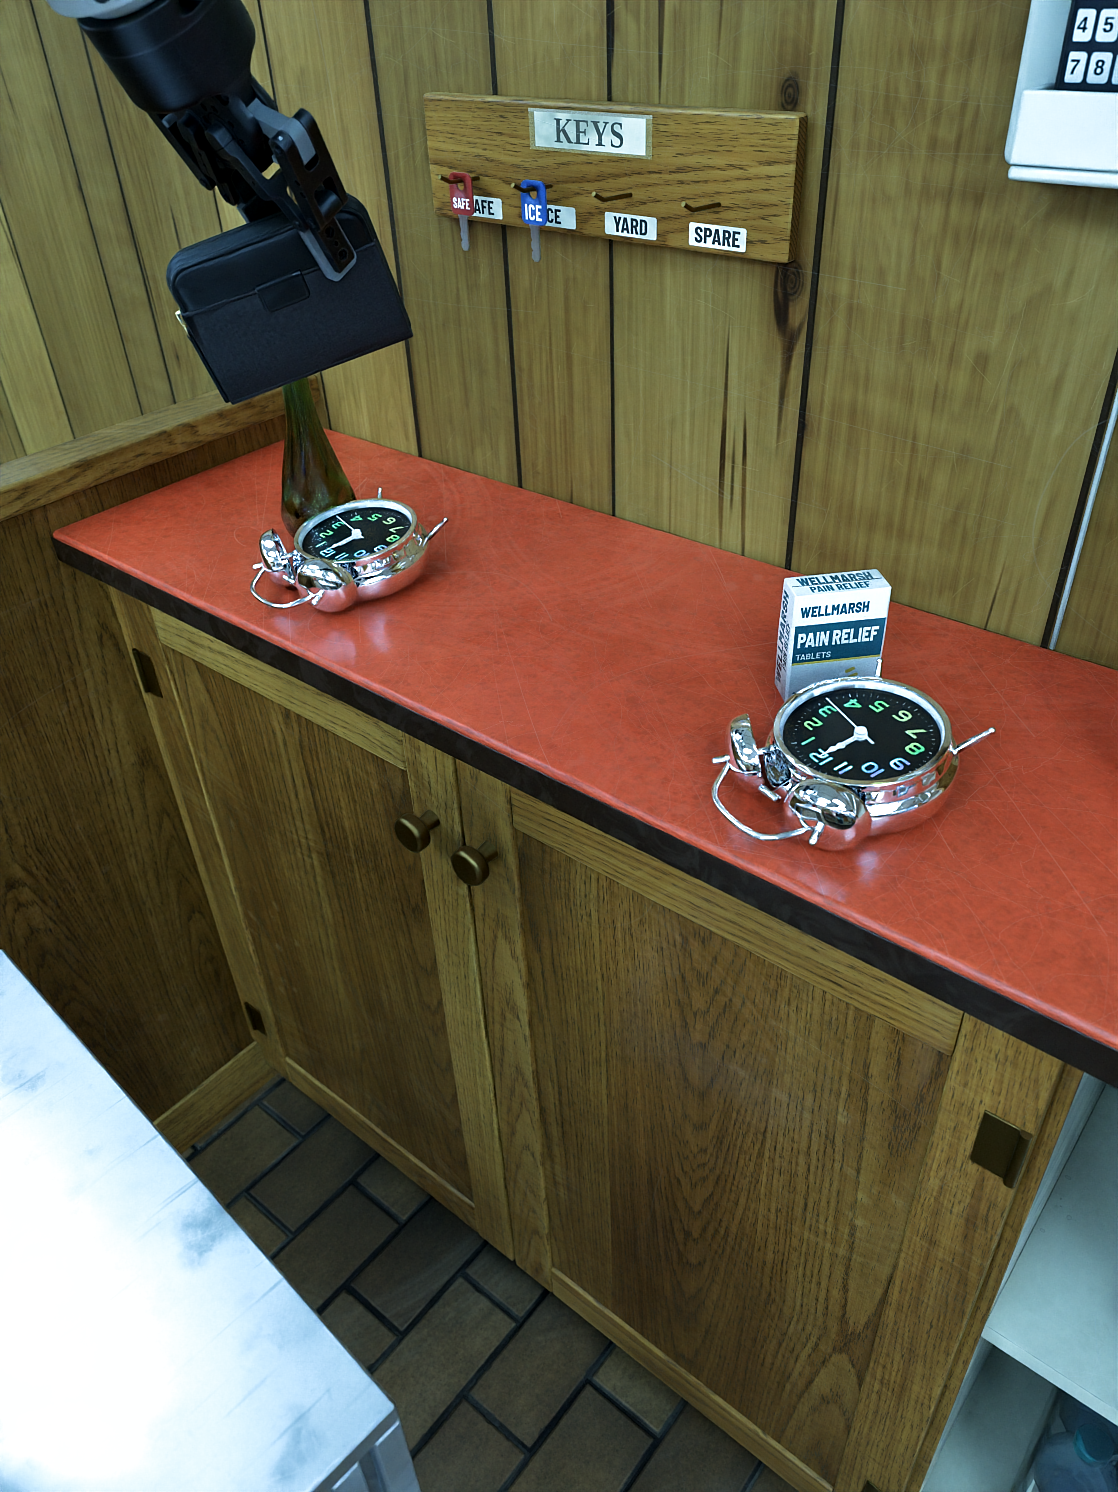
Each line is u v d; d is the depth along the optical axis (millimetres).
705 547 978
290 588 949
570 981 893
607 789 710
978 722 752
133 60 534
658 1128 917
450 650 856
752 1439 1088
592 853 779
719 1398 1099
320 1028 1324
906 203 738
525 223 924
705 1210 934
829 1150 777
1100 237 675
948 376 776
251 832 1168
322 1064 1383
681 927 761
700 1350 1076
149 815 1282
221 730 1091
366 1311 1346
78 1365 518
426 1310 1344
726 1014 777
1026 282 714
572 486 1060
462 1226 1429
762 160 768
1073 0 580
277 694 968
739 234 805
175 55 533
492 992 980
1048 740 732
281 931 1251
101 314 1456
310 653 862
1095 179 603
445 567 968
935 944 592
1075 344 713
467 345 1059
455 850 900
